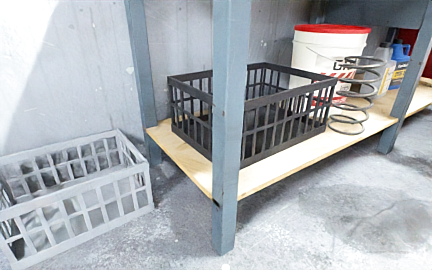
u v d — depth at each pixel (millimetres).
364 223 810
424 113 1688
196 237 750
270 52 1322
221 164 554
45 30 750
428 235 767
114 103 956
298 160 793
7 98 762
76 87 860
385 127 1065
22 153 798
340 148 887
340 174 1048
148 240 739
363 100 1330
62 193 635
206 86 1171
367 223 810
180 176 1019
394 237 761
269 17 1224
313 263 680
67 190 640
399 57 1418
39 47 758
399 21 1060
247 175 718
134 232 764
